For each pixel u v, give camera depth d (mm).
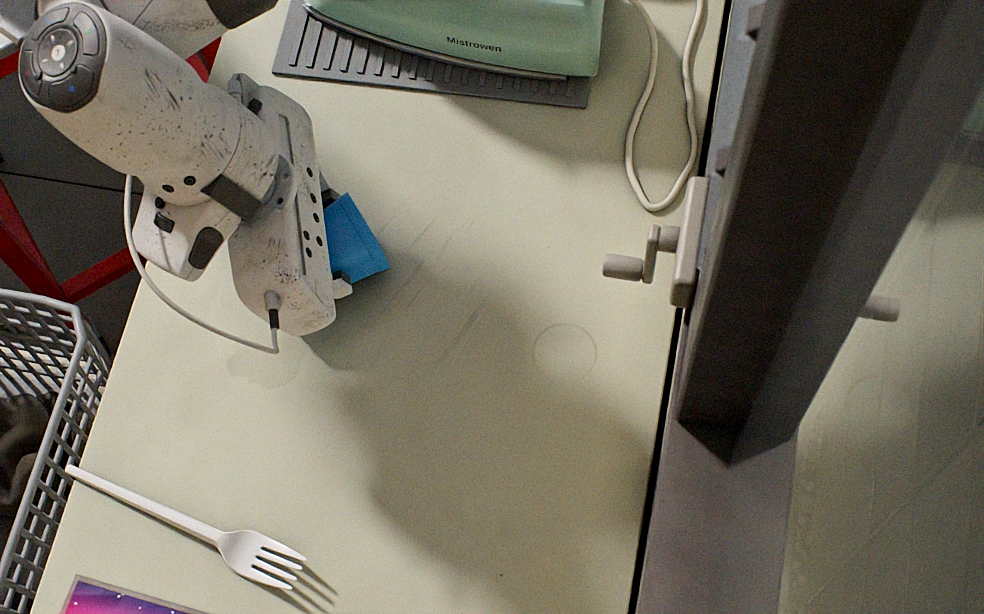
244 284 938
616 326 1057
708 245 721
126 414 1052
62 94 792
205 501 1020
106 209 2106
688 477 800
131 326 1083
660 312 1060
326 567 993
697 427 812
